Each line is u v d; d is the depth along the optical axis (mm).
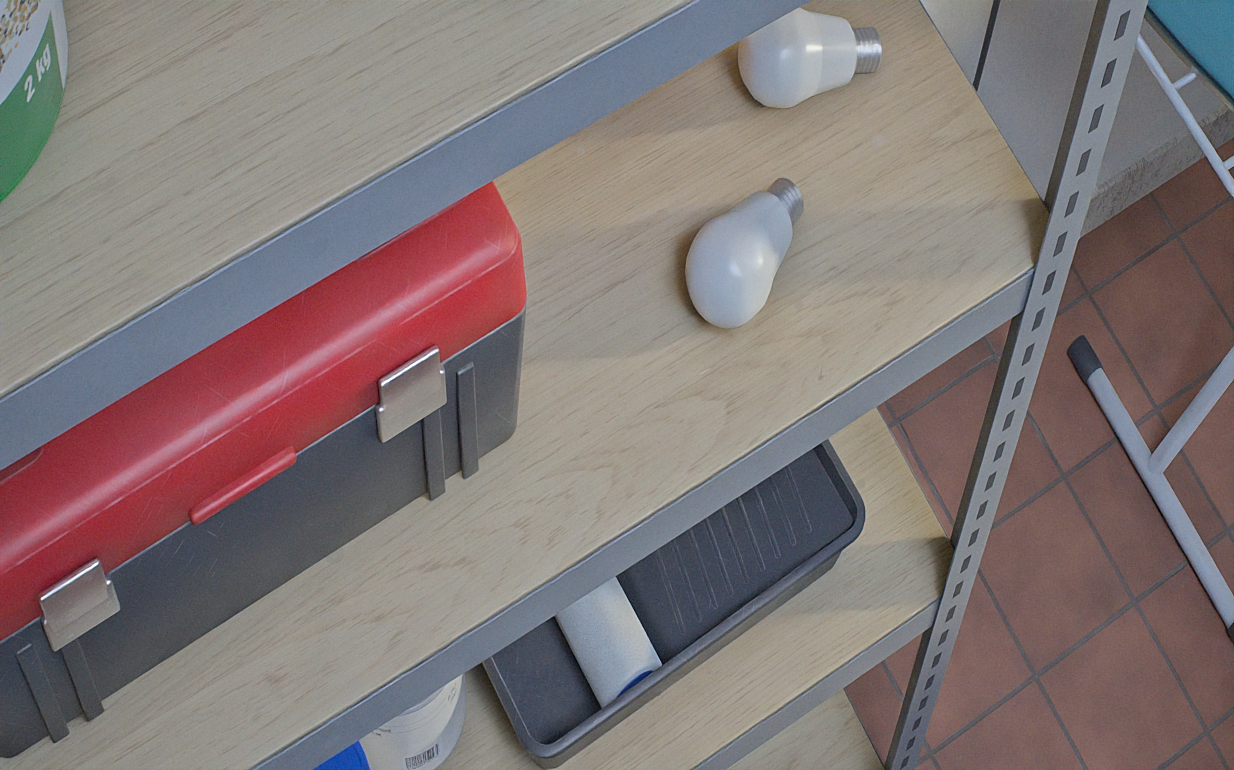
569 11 954
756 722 1688
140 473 1100
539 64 941
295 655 1253
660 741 1677
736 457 1326
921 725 1952
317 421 1161
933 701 1923
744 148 1427
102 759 1217
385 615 1267
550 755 1599
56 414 885
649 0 959
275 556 1237
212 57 935
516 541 1293
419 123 924
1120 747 2238
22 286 879
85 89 925
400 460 1250
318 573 1277
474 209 1178
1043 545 2340
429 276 1158
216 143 915
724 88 1448
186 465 1114
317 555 1269
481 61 940
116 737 1224
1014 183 1426
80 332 871
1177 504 2342
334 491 1226
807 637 1722
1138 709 2259
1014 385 1509
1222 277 2508
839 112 1444
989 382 2428
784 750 2114
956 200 1417
